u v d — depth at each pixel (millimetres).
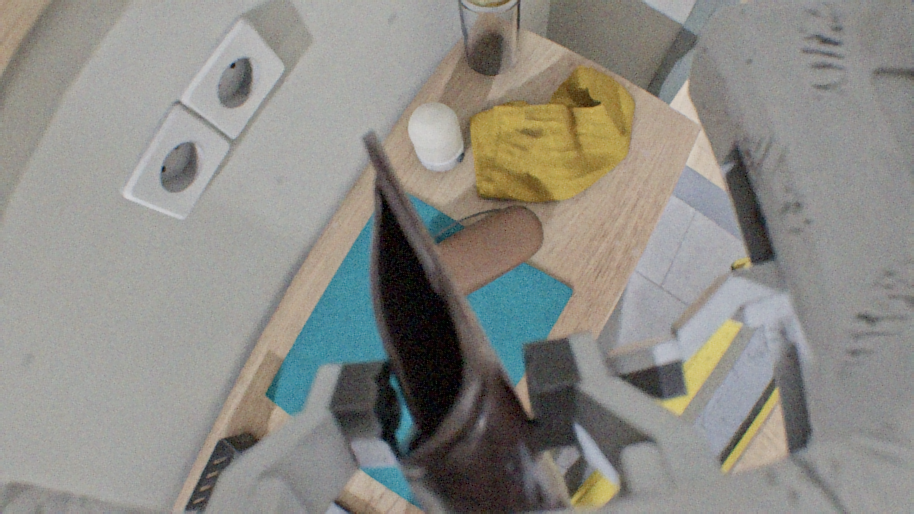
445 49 551
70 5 143
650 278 1235
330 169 478
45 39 141
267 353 501
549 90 510
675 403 1034
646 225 474
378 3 368
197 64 238
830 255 73
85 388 275
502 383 79
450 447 68
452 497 68
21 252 182
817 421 74
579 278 475
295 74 333
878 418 65
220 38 240
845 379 70
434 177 509
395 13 402
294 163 409
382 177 85
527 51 521
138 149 232
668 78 803
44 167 175
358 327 489
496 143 500
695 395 1024
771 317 84
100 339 273
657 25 700
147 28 189
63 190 193
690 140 482
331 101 403
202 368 438
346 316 492
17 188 164
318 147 431
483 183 487
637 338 1214
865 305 69
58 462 269
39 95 153
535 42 522
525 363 87
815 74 75
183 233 315
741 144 86
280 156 382
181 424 445
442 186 506
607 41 834
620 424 66
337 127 441
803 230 76
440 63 532
